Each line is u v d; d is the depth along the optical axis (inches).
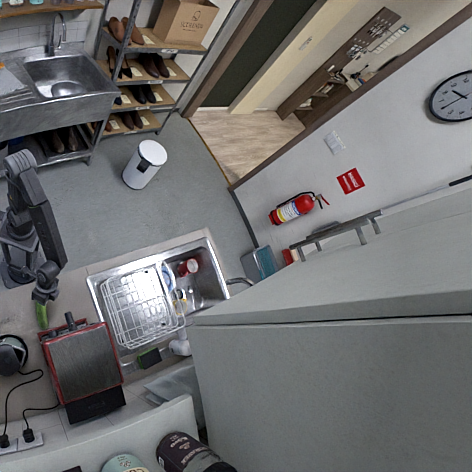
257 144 78.32
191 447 10.33
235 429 9.73
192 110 78.72
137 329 36.88
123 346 36.59
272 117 81.01
